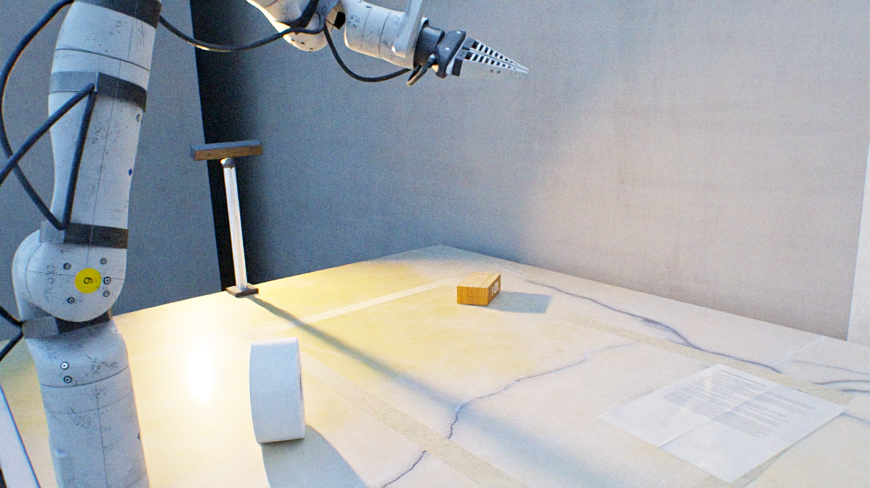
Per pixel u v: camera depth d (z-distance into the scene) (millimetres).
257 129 2931
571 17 1561
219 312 1444
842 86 1149
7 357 1218
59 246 635
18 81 2233
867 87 1120
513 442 870
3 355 696
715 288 1404
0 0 2161
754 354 1122
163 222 2638
